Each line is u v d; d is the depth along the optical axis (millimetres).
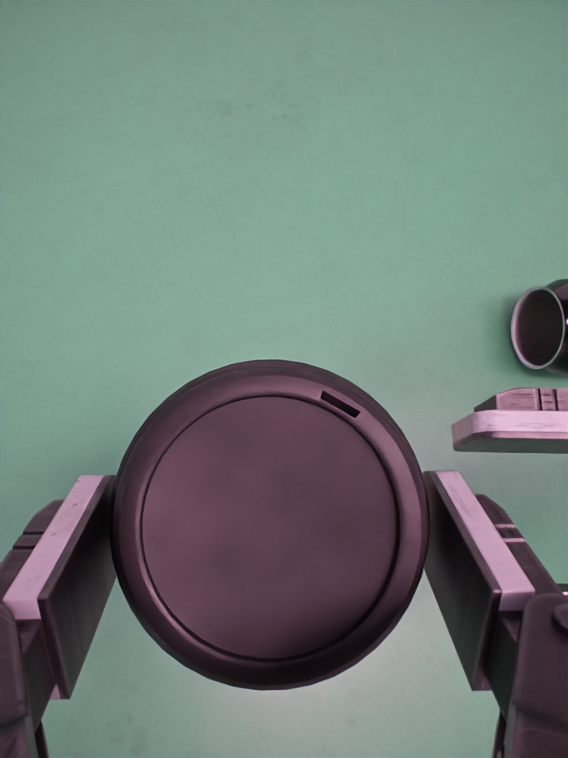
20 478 312
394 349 369
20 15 406
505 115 444
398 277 386
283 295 369
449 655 316
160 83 406
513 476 354
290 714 296
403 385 362
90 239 361
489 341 381
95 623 97
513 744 51
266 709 295
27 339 336
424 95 439
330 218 392
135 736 283
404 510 92
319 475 95
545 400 126
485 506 104
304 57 433
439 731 303
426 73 446
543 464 359
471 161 425
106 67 403
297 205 391
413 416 356
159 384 339
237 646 92
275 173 397
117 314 348
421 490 93
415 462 104
